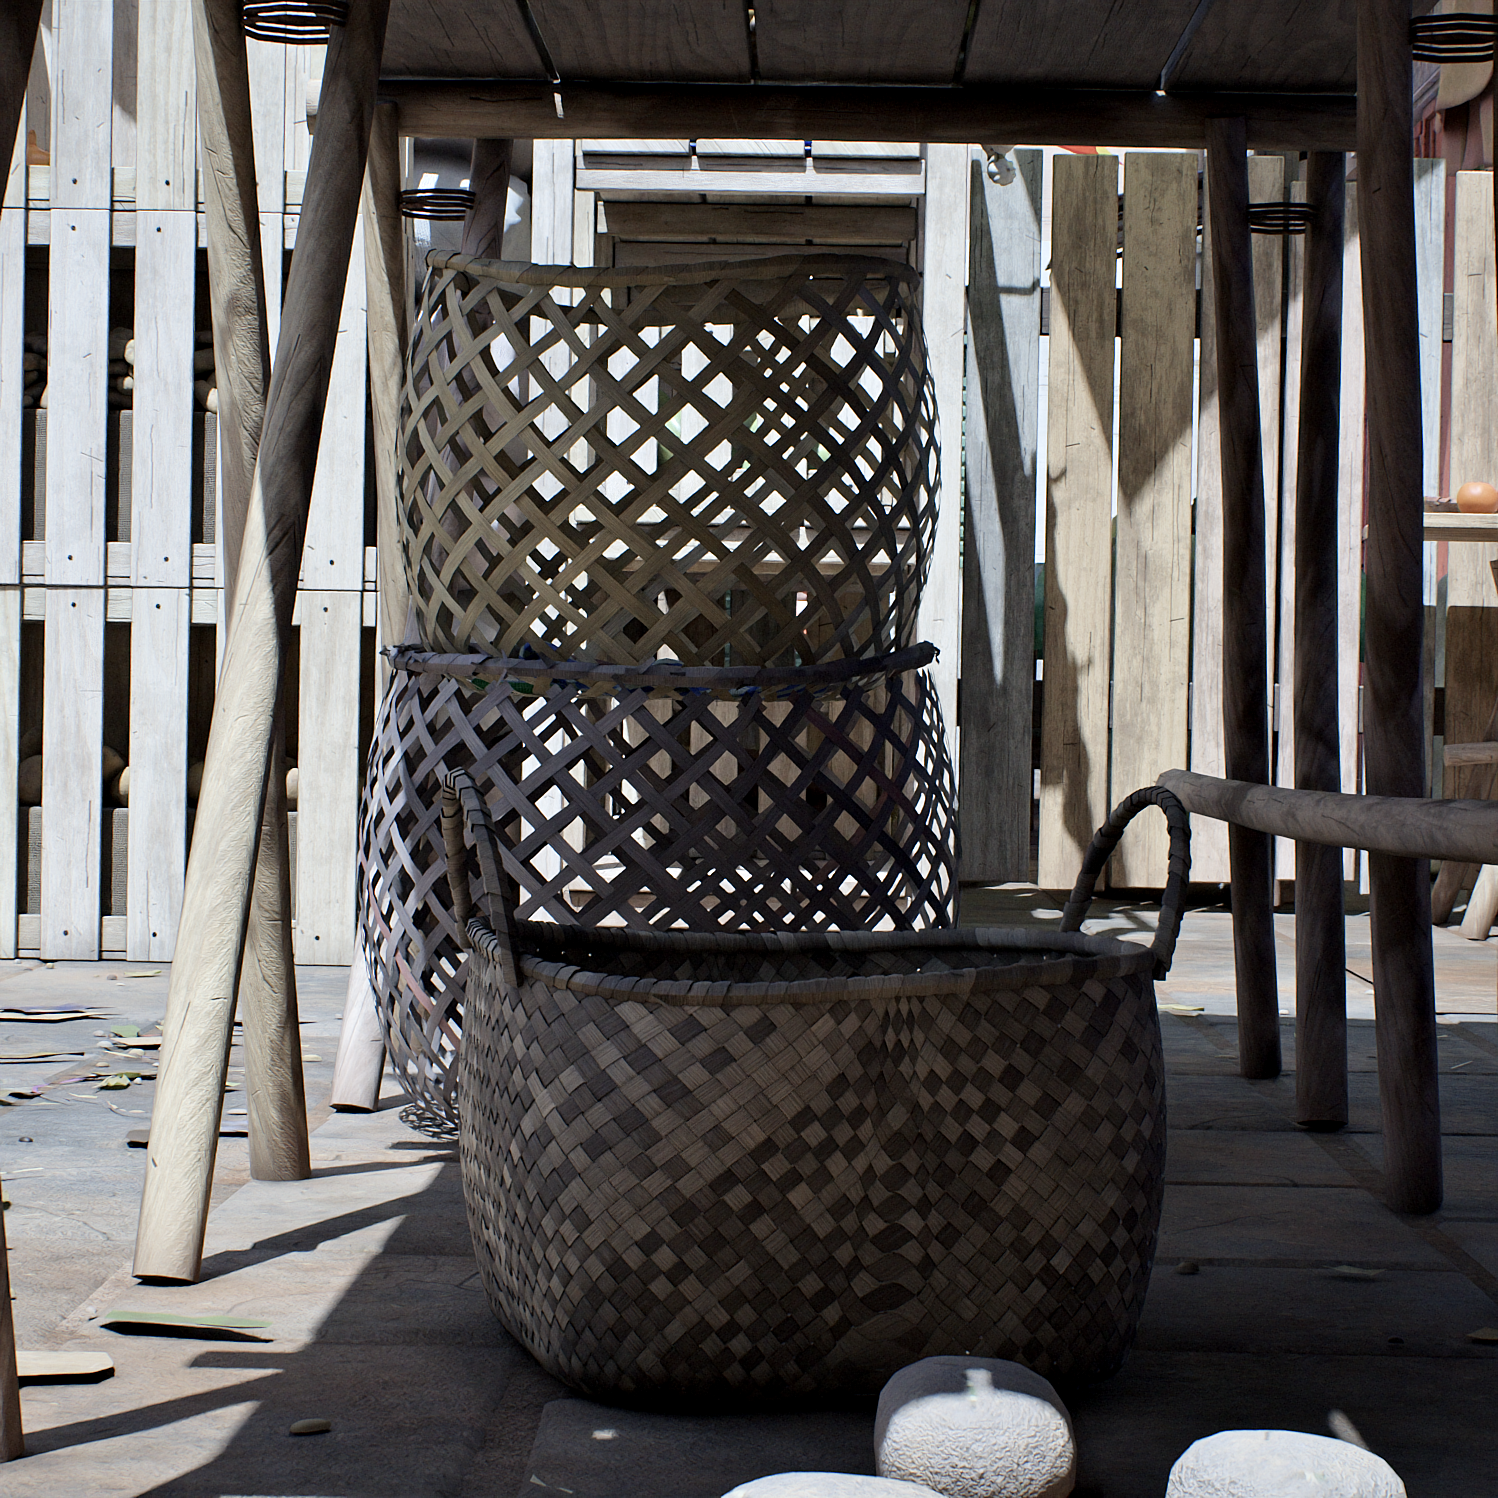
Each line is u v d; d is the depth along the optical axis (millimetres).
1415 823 1985
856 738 5066
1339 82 3193
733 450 4692
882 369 2803
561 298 4536
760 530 2738
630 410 2728
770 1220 1768
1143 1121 1845
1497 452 5996
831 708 5065
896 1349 1799
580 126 3244
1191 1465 1465
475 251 3242
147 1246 2145
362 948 3058
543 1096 1807
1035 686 6032
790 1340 1785
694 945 2116
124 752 4865
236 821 2217
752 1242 1768
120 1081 3187
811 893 2745
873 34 3011
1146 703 6011
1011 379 6007
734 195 4910
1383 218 2361
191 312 4551
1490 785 5852
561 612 2763
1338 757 3131
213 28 2344
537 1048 1817
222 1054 2185
